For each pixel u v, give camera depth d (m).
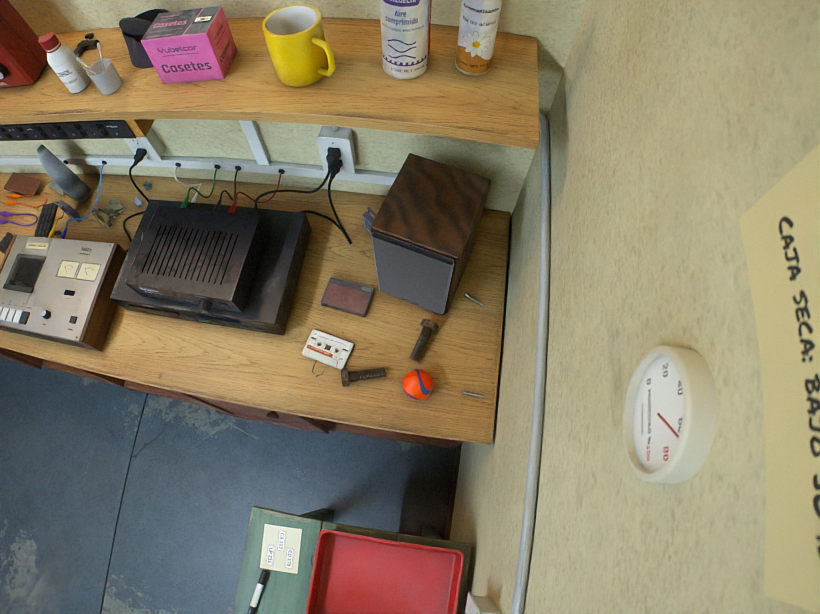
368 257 1.075
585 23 0.574
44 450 1.661
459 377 0.969
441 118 0.579
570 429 0.479
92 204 1.148
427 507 1.618
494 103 0.590
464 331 1.007
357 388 0.960
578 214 0.558
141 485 1.628
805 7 0.167
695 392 0.230
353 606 0.863
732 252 0.230
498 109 0.586
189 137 1.008
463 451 1.478
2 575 1.453
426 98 0.593
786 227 0.182
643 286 0.349
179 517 1.587
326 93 0.598
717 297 0.242
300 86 0.604
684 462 0.230
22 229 1.125
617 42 0.442
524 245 0.914
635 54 0.390
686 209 0.288
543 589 0.453
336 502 1.624
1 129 0.649
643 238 0.358
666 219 0.318
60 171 1.017
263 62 0.628
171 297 0.915
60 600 1.431
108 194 1.160
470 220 0.799
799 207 0.173
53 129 0.646
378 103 0.589
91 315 0.930
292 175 1.115
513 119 0.579
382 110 0.584
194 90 0.609
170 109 0.596
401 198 0.816
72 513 1.568
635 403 0.306
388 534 0.923
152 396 1.764
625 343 0.371
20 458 1.642
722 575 0.186
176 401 1.758
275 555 0.902
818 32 0.160
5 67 0.593
